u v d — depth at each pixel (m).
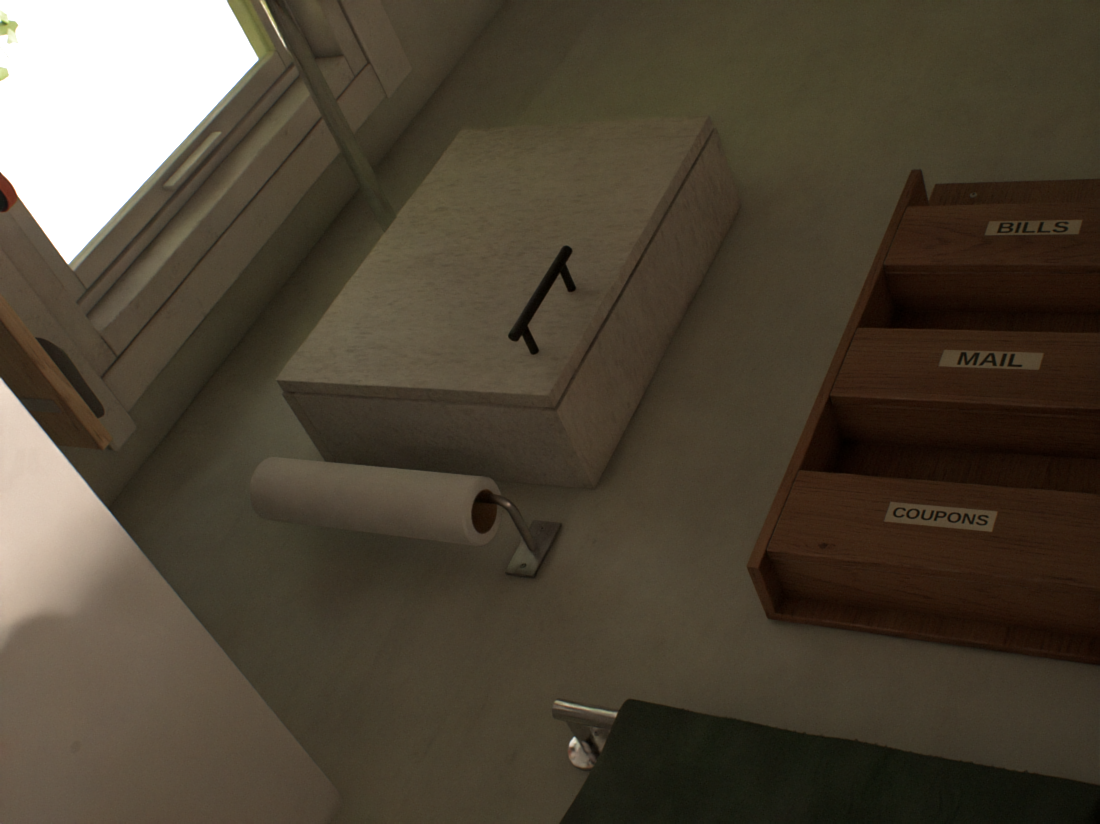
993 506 1.163
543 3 2.346
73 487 0.943
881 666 1.181
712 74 1.985
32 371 1.500
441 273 1.597
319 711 1.366
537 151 1.720
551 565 1.400
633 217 1.544
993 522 1.151
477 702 1.305
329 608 1.466
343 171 2.072
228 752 1.085
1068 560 1.099
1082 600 1.091
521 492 1.493
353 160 1.790
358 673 1.385
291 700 1.390
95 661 0.972
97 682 0.975
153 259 1.792
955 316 1.439
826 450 1.327
